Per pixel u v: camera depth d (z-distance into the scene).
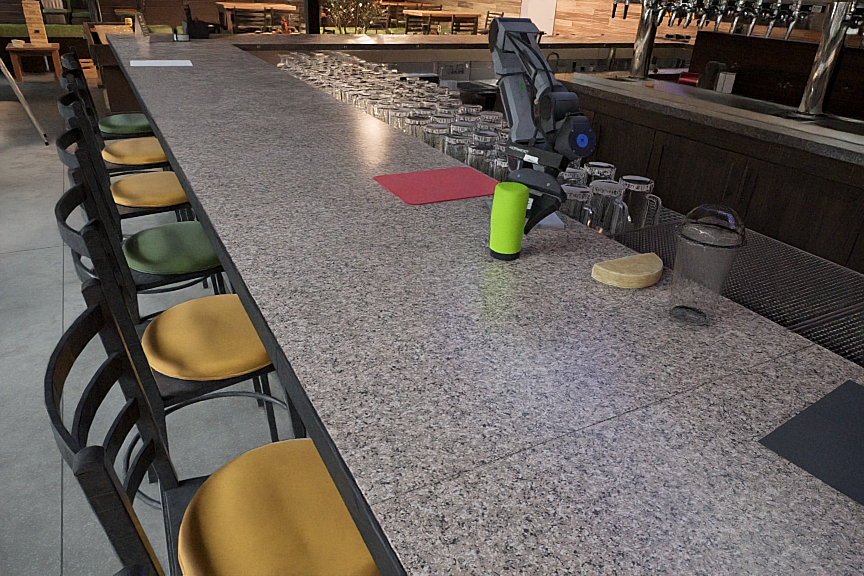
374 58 4.795
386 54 4.827
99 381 0.981
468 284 1.042
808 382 0.824
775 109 2.990
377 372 0.798
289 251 1.130
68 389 2.429
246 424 2.292
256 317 0.936
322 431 0.693
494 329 0.911
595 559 0.554
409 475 0.636
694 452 0.688
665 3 3.241
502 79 1.327
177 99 2.358
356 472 0.637
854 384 0.823
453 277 1.063
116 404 2.360
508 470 0.649
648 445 0.695
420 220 1.305
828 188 2.412
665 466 0.666
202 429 2.256
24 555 1.746
